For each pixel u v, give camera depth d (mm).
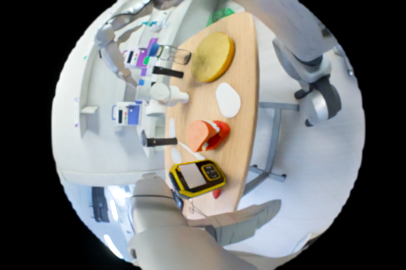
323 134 588
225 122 254
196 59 303
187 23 912
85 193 1270
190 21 917
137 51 590
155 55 301
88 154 705
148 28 713
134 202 58
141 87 267
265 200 950
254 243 901
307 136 706
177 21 440
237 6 720
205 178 223
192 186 195
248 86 209
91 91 610
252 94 204
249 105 210
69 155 489
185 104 380
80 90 405
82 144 640
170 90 315
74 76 382
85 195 1212
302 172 712
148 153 620
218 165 271
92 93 624
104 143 829
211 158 289
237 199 227
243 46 208
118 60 178
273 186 910
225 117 255
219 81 266
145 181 93
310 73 167
